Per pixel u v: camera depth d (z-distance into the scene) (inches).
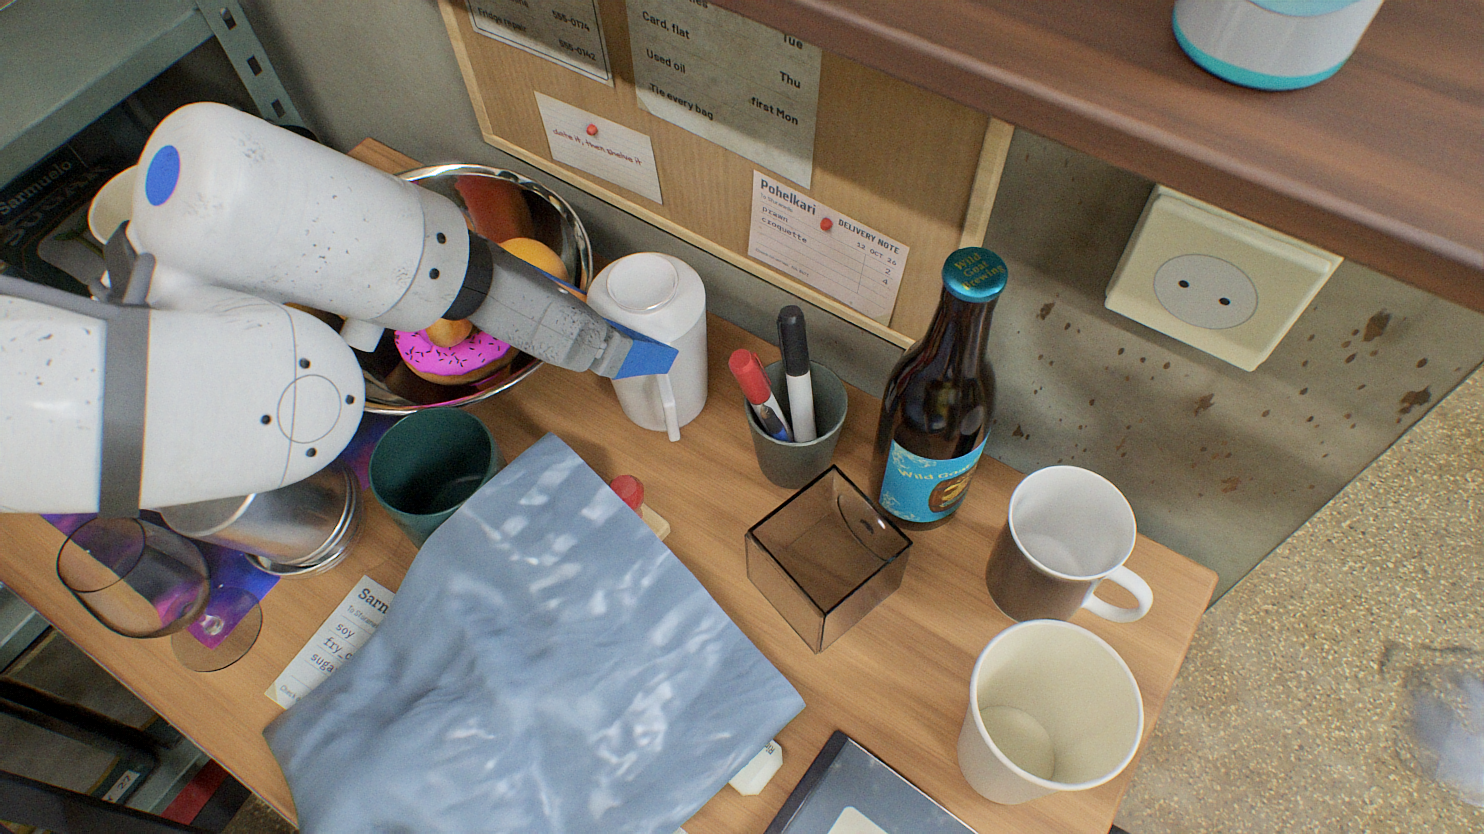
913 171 22.57
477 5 27.09
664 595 25.39
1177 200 18.28
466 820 22.44
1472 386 66.65
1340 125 11.06
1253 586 59.74
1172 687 56.72
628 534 25.62
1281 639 58.02
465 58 29.52
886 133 22.15
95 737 46.84
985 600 26.79
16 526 28.64
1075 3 12.25
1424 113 11.12
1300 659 57.38
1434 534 61.20
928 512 26.63
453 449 27.57
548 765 23.62
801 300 30.16
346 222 17.12
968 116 20.46
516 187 30.93
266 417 14.65
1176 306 19.89
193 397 13.75
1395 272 10.66
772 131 24.16
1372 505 62.31
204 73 43.51
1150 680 25.57
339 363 15.70
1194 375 23.10
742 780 23.87
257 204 15.76
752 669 24.77
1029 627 20.95
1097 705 21.81
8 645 38.22
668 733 24.24
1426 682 56.49
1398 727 55.28
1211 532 27.31
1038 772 24.12
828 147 23.58
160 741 50.99
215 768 55.48
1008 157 21.30
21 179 42.72
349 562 27.81
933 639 26.26
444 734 22.88
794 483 28.06
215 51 41.01
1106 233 21.35
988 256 20.05
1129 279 20.07
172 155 15.77
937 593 26.92
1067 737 23.55
